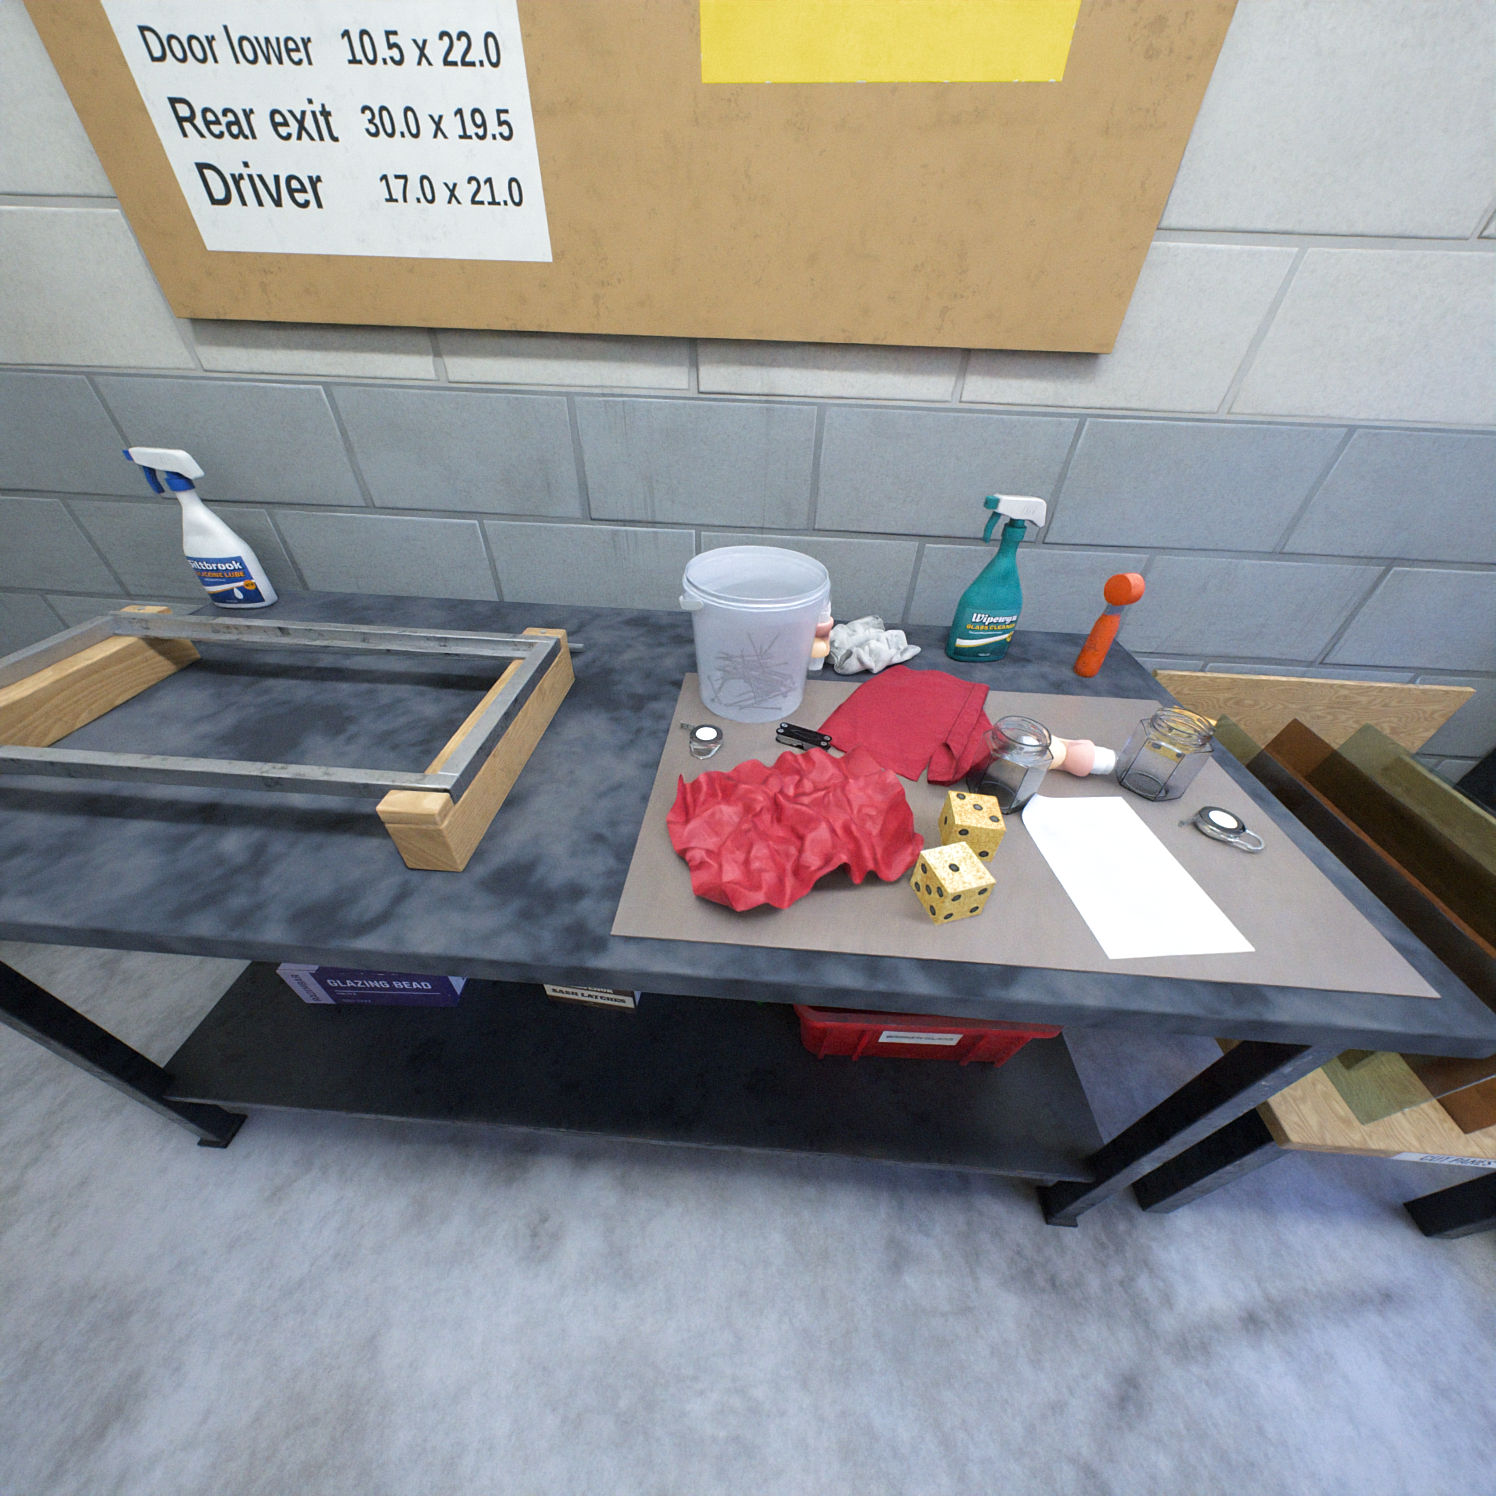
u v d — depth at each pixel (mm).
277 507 1015
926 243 720
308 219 746
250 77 668
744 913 534
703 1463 794
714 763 711
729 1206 1023
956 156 670
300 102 679
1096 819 650
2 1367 845
